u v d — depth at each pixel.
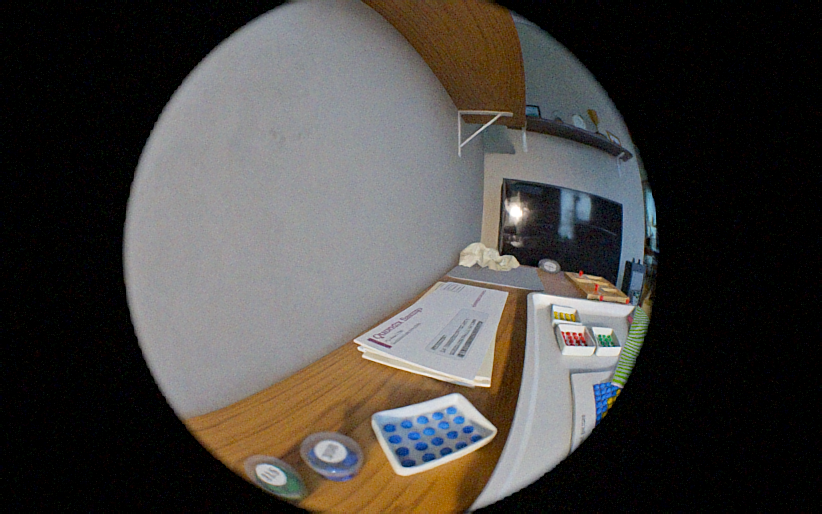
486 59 0.294
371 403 0.133
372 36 0.203
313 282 0.204
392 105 0.277
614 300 0.281
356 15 0.160
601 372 0.104
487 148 1.119
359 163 0.239
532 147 0.992
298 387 0.138
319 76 0.161
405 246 0.366
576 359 0.148
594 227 0.731
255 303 0.150
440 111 0.450
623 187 0.683
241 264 0.137
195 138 0.084
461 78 0.400
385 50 0.235
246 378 0.138
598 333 0.176
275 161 0.149
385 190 0.293
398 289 0.363
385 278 0.322
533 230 0.894
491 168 1.128
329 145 0.196
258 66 0.103
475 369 0.154
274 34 0.094
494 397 0.133
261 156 0.137
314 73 0.154
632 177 0.602
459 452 0.078
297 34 0.114
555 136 0.903
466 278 0.465
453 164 0.568
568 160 0.892
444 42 0.269
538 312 0.277
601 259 0.722
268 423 0.094
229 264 0.128
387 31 0.226
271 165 0.147
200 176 0.097
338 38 0.159
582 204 0.753
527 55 0.813
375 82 0.235
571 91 0.734
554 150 0.927
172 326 0.082
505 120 0.580
